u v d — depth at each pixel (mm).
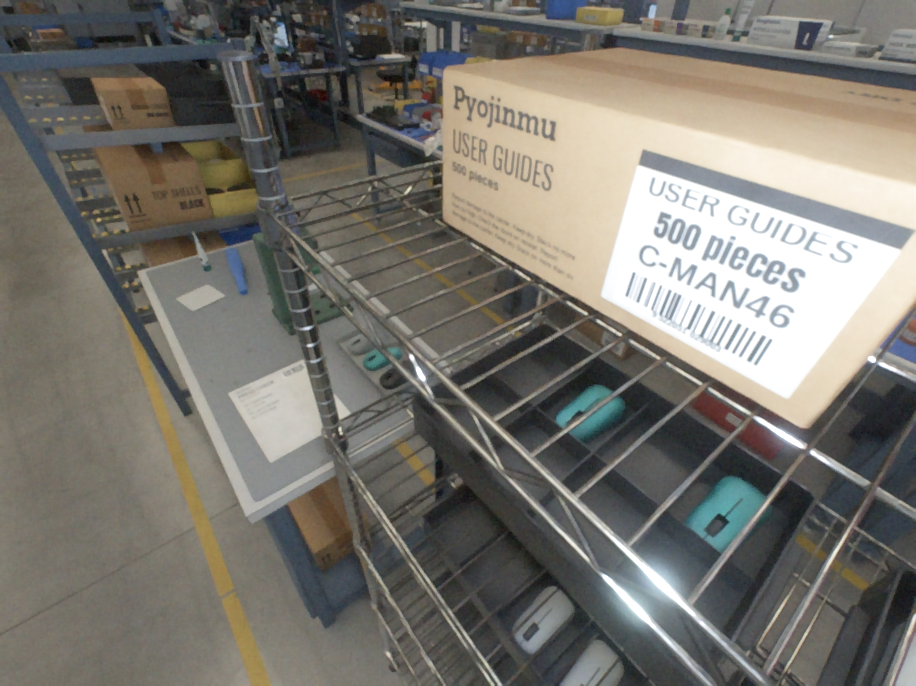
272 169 386
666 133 214
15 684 1379
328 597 1461
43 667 1414
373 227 3848
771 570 438
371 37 4795
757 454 2123
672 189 222
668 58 375
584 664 673
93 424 2151
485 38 6810
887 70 1422
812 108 243
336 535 1469
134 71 1902
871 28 3918
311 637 1497
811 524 1804
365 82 8596
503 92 281
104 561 1666
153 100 1599
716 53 1783
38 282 3066
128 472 1956
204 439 2102
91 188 4327
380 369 1244
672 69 331
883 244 169
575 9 2359
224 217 1868
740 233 206
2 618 1514
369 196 4364
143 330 1864
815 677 1450
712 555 477
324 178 4697
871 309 179
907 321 298
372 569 815
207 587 1607
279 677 1411
